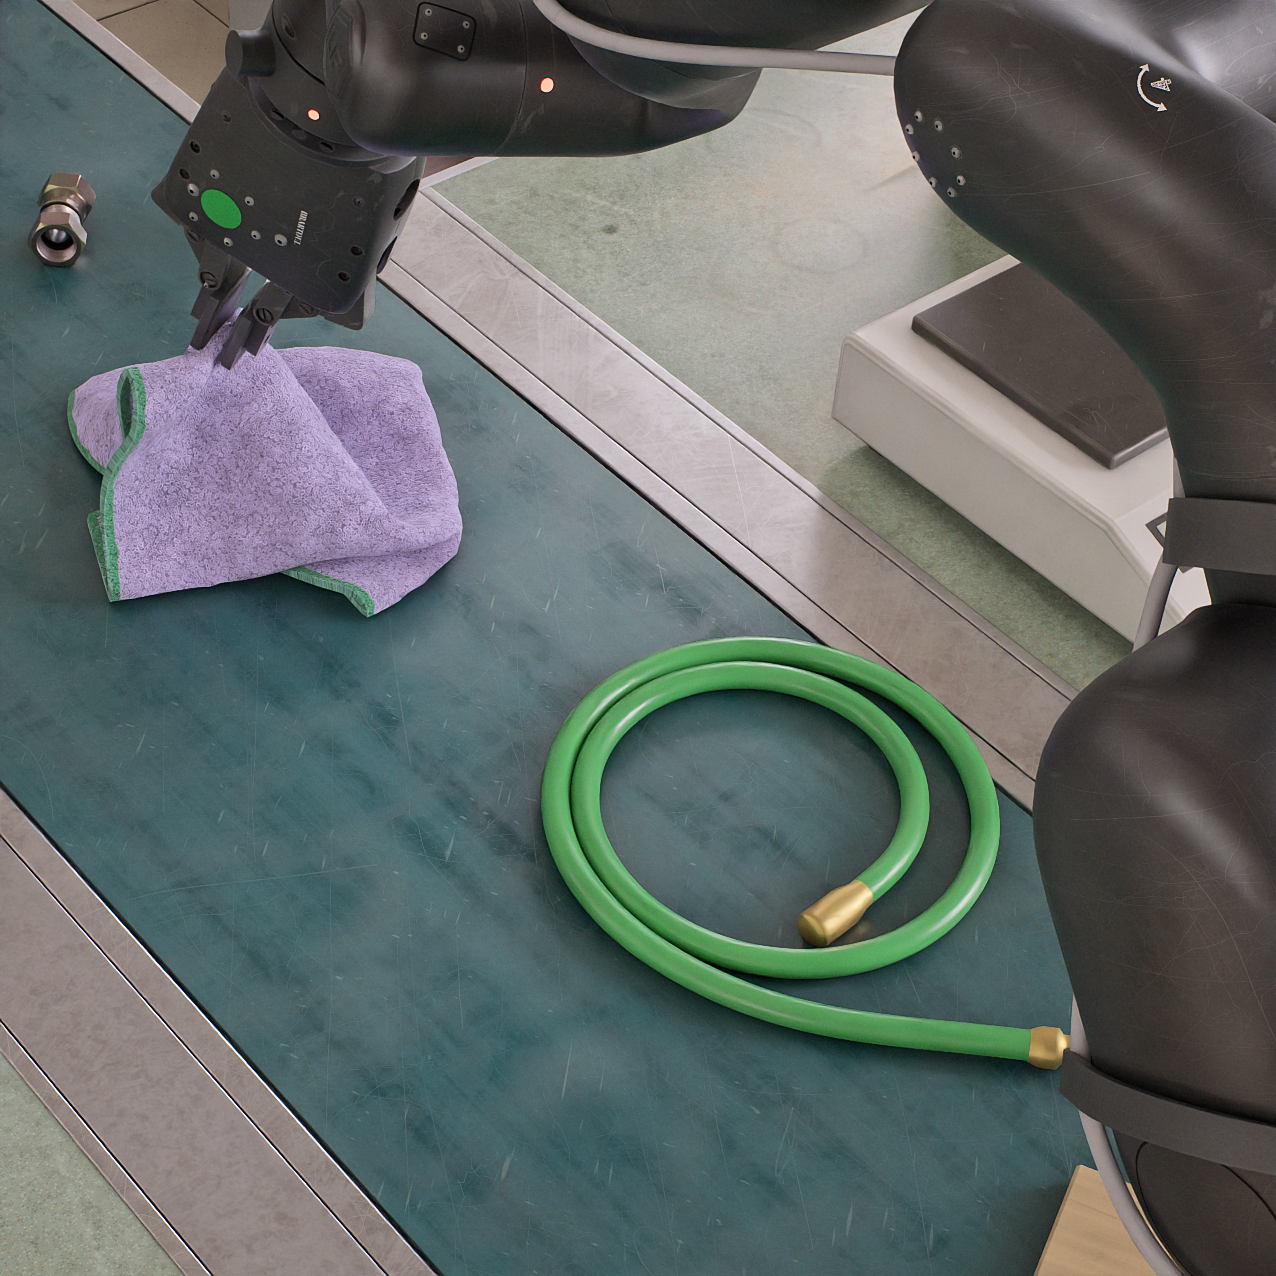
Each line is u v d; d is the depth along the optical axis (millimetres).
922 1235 1082
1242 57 738
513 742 1263
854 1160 1106
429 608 1325
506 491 1391
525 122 1037
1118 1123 755
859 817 1243
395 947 1170
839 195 1602
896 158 1634
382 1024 1140
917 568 1367
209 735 1254
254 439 1304
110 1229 1060
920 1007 1166
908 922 1186
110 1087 1107
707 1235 1076
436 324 1487
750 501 1396
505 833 1222
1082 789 725
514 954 1172
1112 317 730
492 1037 1139
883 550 1375
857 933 1193
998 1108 1130
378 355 1430
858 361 1390
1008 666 1320
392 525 1315
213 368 1293
